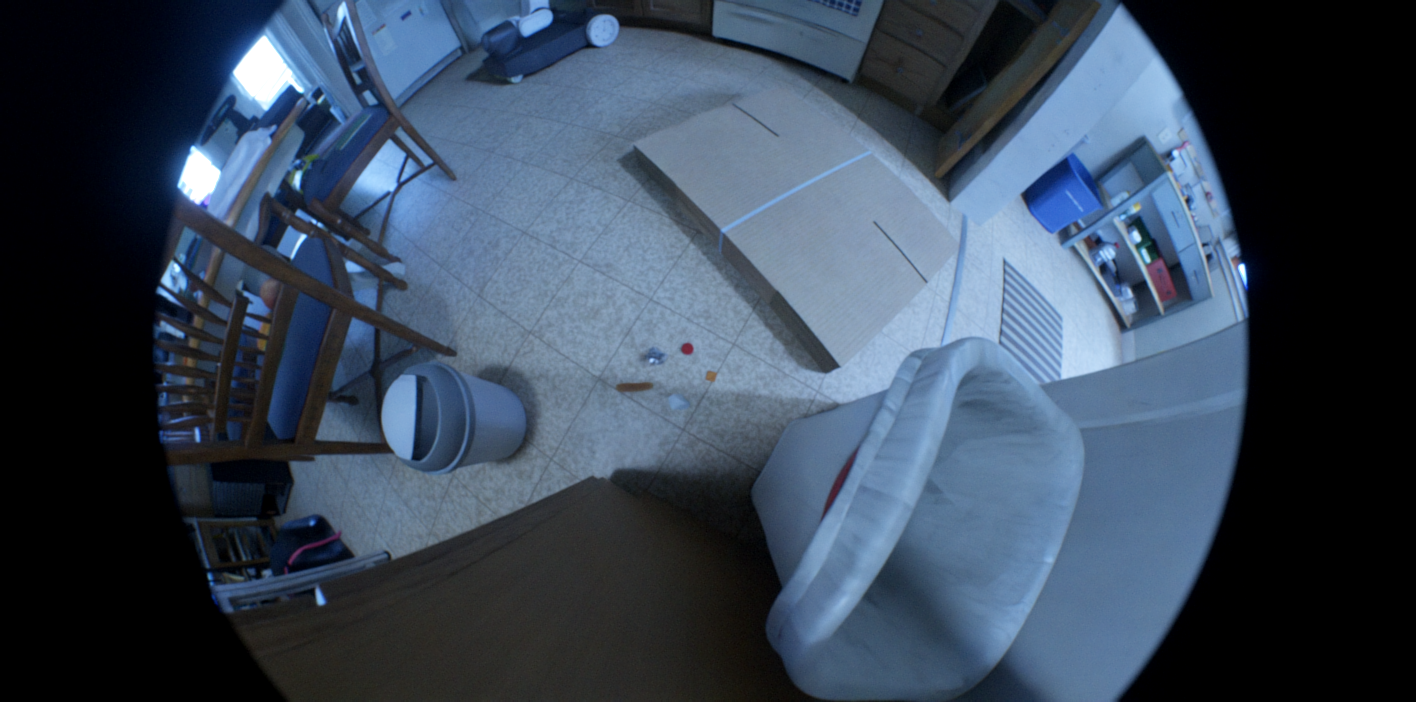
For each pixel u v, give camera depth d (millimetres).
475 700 69
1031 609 151
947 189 971
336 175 435
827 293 731
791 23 886
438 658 80
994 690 105
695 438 752
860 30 773
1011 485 271
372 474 683
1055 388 291
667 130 856
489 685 85
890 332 820
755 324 819
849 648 200
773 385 783
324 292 320
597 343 802
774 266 745
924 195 952
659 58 1135
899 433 221
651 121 1001
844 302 727
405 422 379
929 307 841
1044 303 864
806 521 330
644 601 276
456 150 1003
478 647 109
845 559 191
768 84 1081
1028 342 820
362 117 459
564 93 1069
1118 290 745
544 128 1006
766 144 846
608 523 429
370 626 62
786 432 722
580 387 775
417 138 668
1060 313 862
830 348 700
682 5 1002
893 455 212
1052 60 246
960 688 125
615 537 397
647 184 922
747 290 840
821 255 755
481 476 712
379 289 691
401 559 132
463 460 495
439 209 920
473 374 777
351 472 675
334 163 421
